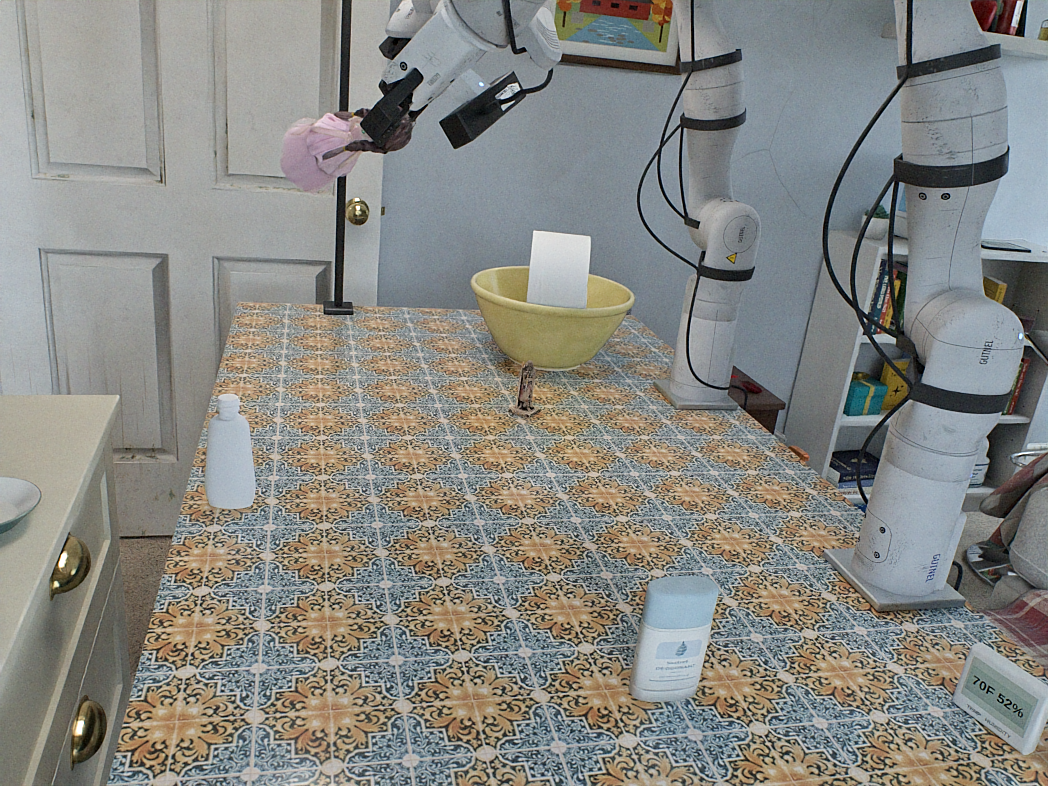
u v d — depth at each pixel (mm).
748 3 2408
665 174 2536
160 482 2300
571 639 831
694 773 685
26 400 1127
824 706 775
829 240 2723
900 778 701
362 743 680
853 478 2849
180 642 770
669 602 720
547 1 826
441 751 681
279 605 835
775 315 2812
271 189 2090
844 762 712
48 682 879
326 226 2145
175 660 748
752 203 2641
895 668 837
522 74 2327
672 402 1451
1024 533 1757
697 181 1376
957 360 844
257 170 2063
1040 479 1819
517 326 1471
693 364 1433
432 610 853
